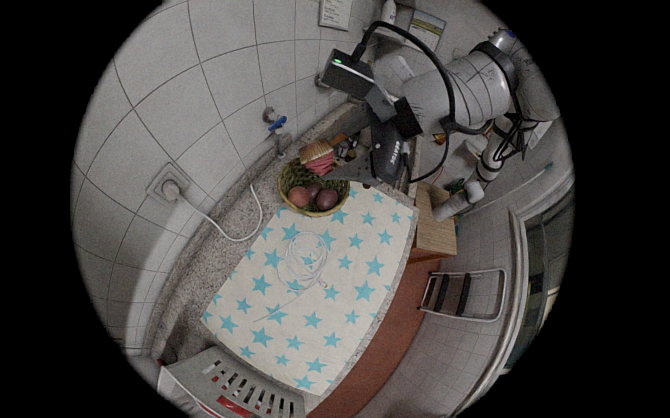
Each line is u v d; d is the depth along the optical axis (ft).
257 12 0.392
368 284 1.149
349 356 0.799
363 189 1.628
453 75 0.200
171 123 0.501
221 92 0.703
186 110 0.551
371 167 0.503
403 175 2.100
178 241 0.887
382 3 1.045
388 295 1.101
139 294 0.419
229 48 0.501
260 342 0.807
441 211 2.035
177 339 0.560
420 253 4.160
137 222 0.459
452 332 1.723
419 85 0.289
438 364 1.266
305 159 0.767
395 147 0.422
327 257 1.237
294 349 0.814
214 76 0.573
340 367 0.736
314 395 0.536
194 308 0.828
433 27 1.152
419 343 2.375
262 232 1.304
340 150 3.034
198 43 0.309
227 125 0.930
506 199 1.972
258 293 1.035
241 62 0.660
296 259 1.190
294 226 1.363
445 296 2.831
